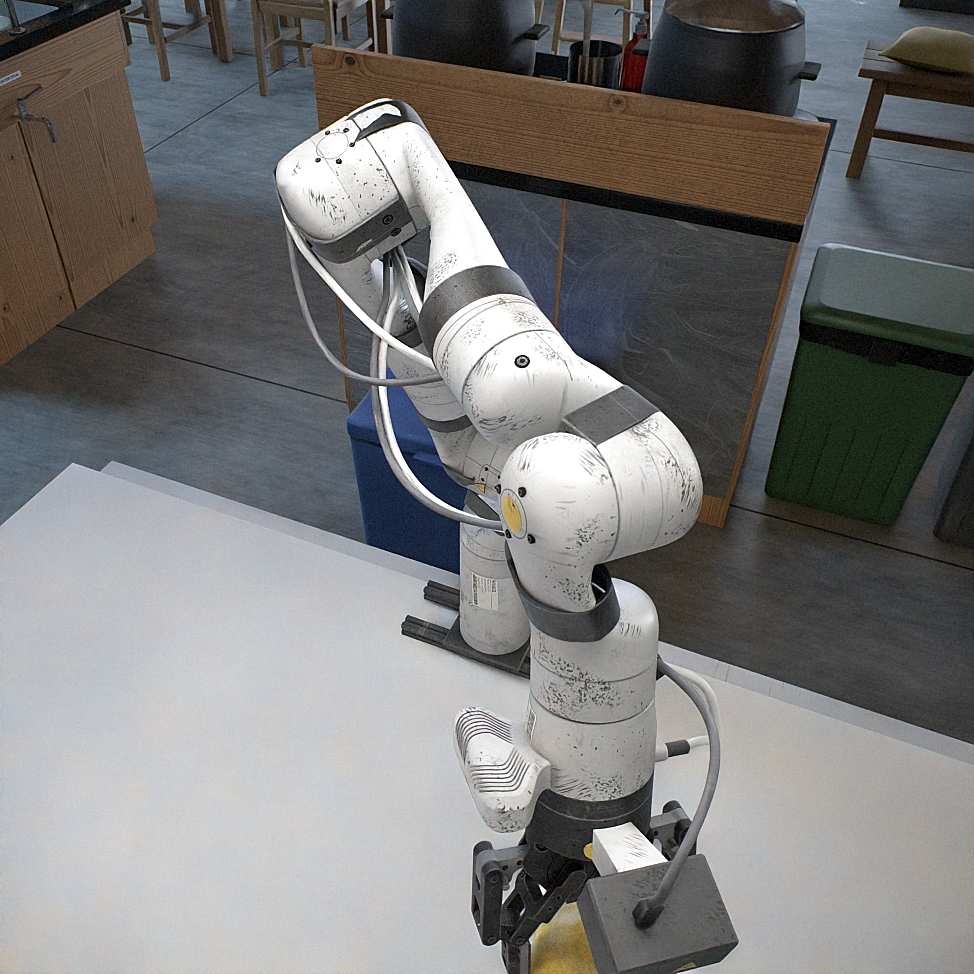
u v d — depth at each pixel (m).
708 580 2.365
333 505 2.544
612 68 2.159
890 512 2.471
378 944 0.961
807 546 2.457
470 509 1.099
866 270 2.309
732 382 2.211
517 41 2.116
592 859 0.540
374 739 1.135
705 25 1.877
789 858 1.033
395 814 1.065
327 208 0.631
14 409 2.828
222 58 5.000
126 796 1.076
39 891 0.995
